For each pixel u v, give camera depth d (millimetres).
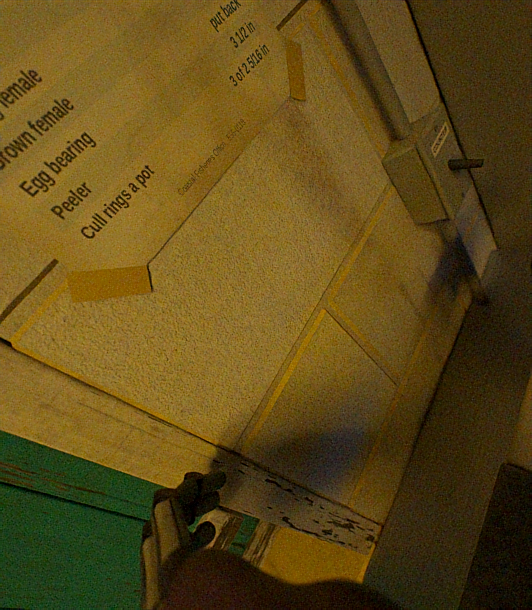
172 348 216
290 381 283
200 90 214
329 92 287
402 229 374
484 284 503
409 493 393
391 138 348
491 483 342
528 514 182
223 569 101
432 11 335
